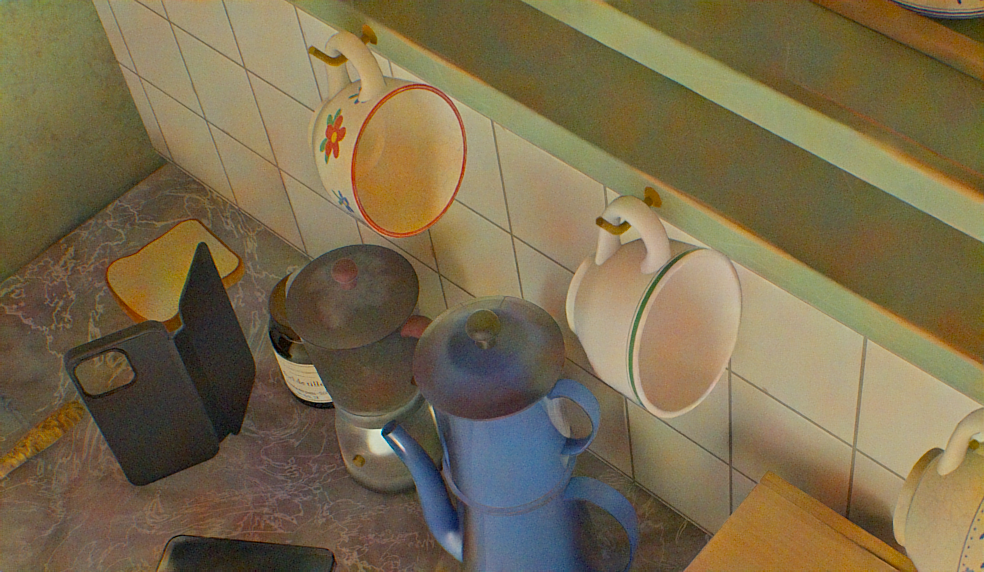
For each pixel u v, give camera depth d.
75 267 1.370
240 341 1.237
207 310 1.161
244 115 1.256
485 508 0.951
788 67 0.585
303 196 1.281
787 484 0.949
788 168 0.548
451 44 0.603
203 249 1.152
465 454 0.910
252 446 1.229
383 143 0.684
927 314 0.500
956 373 0.496
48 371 1.290
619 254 0.566
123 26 1.315
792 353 0.907
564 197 0.976
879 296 0.506
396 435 1.006
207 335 1.161
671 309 0.613
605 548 1.151
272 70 1.160
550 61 0.594
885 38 0.594
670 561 1.141
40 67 1.315
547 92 0.582
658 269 0.550
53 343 1.311
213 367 1.175
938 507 0.497
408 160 0.683
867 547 0.917
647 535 1.157
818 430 0.944
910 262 0.515
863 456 0.927
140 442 1.168
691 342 0.609
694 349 0.607
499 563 1.001
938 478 0.504
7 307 1.341
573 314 0.590
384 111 0.675
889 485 0.927
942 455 0.503
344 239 1.279
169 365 1.125
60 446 1.237
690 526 1.161
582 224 0.982
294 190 1.286
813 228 0.528
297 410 1.251
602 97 0.578
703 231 0.546
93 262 1.374
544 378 0.881
